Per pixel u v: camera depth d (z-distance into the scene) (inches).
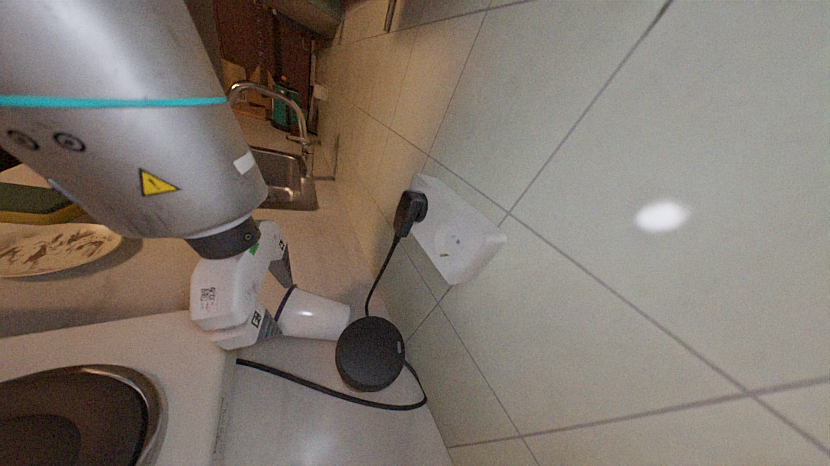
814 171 2.46
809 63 2.45
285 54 53.41
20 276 8.22
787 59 2.57
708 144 3.16
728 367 3.06
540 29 5.29
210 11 67.08
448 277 7.14
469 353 8.06
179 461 5.15
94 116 2.83
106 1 2.52
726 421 3.07
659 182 3.65
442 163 9.09
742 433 2.95
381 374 7.78
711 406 3.20
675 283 3.53
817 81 2.41
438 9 8.83
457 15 7.86
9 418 4.41
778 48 2.61
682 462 3.46
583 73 4.55
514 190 6.22
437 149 9.34
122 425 4.99
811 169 2.47
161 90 3.24
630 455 4.06
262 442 7.43
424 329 10.81
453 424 9.00
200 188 4.21
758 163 2.79
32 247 9.06
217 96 4.21
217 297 5.55
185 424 5.70
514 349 6.37
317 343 11.17
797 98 2.53
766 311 2.78
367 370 7.69
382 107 14.46
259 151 28.17
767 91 2.70
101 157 3.10
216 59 75.33
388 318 14.40
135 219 3.85
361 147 18.76
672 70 3.43
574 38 4.65
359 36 18.55
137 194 3.60
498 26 6.35
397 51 12.26
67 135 2.80
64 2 2.29
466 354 8.21
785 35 2.57
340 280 15.46
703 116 3.18
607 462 4.38
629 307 4.07
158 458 5.06
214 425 6.06
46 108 2.58
